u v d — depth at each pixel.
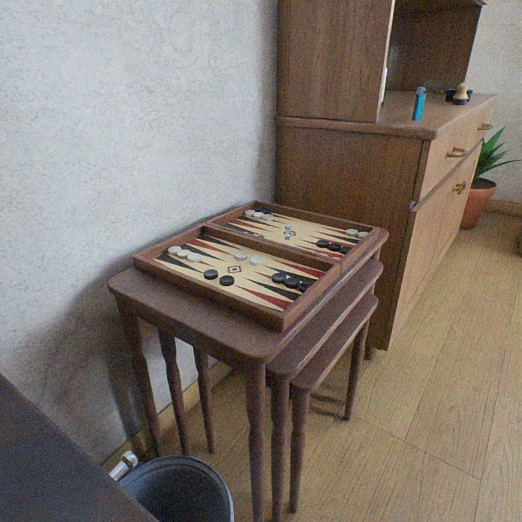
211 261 0.756
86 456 0.164
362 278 0.830
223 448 1.010
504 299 1.624
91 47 0.605
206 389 0.869
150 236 0.817
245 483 0.926
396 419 1.087
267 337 0.556
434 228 1.283
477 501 0.883
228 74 0.875
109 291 0.699
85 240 0.691
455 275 1.809
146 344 0.901
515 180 2.413
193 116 0.823
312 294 0.619
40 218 0.613
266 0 0.912
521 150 2.332
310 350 0.625
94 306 0.748
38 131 0.575
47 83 0.566
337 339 0.748
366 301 0.865
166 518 0.780
